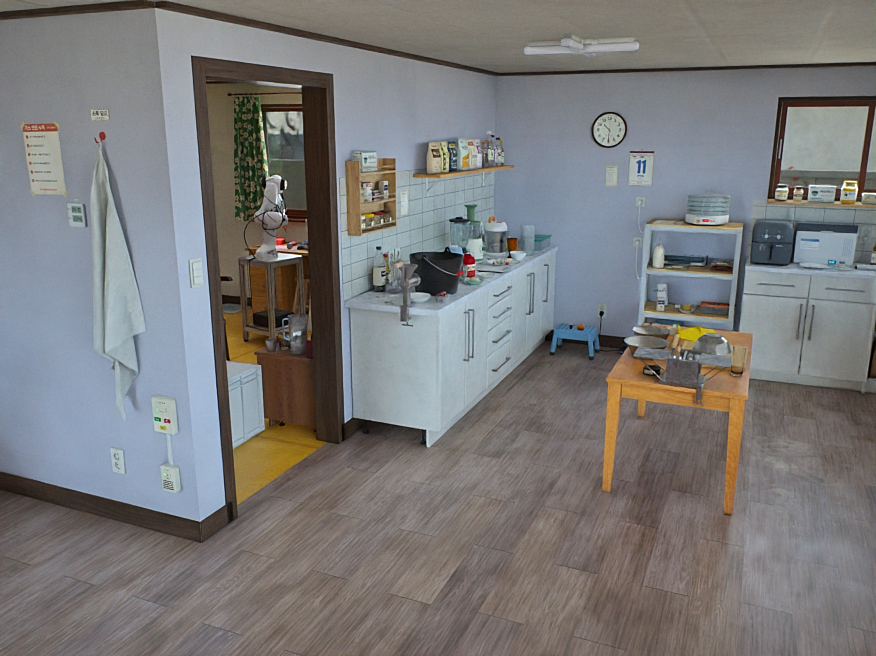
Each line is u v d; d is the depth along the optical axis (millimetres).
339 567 3184
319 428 4461
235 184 7440
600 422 4774
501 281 5057
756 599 2972
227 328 7021
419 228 5180
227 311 7585
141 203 3057
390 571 3156
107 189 3052
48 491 3713
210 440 3358
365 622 2828
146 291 3158
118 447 3448
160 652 2664
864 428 4686
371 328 4356
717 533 3459
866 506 3711
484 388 5000
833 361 5322
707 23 3343
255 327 6485
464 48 4378
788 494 3832
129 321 3188
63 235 3274
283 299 7111
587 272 6360
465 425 4721
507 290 5119
